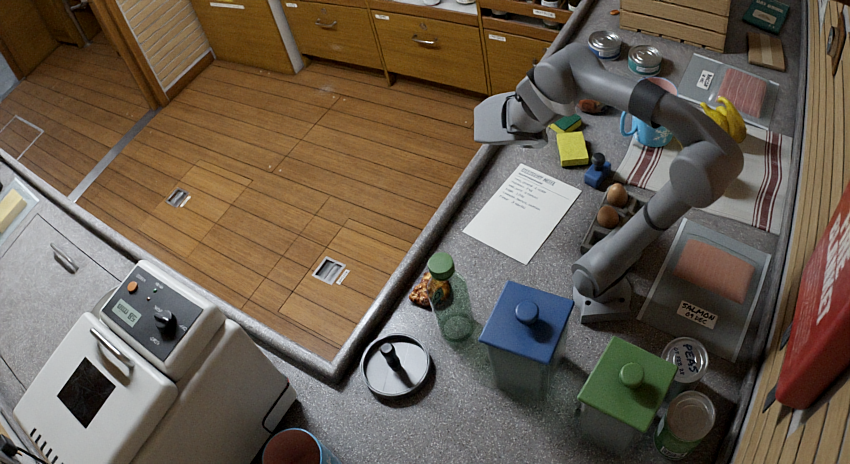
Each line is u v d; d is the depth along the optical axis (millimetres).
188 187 2796
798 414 482
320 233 2447
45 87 3990
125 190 2896
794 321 501
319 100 3012
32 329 1202
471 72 2582
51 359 758
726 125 1115
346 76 3100
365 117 2854
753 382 786
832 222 457
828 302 391
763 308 910
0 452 751
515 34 2285
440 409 938
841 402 357
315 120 2915
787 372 452
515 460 859
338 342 2111
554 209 1144
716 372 871
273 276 2352
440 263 872
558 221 1125
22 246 1402
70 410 695
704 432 719
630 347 758
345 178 2618
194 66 3397
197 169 2868
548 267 1068
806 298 480
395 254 2311
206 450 796
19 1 3911
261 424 904
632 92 626
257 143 2894
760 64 1298
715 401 840
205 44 3412
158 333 760
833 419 360
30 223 1456
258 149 2863
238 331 792
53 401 709
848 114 623
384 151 2679
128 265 1270
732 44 1375
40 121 3649
